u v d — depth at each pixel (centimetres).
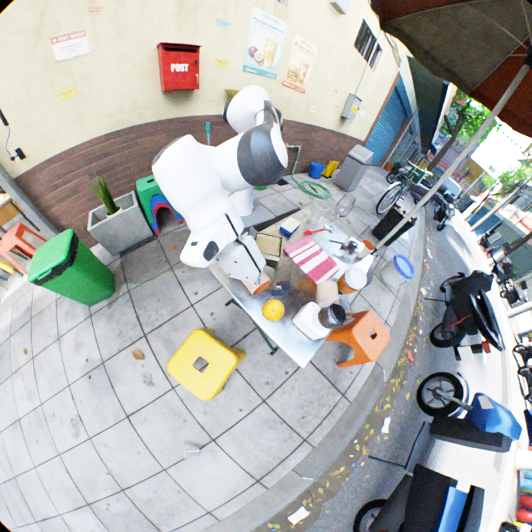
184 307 94.2
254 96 23.9
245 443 56.1
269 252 57.9
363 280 49.9
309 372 86.0
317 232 76.7
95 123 43.7
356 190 268.2
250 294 51.7
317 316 39.9
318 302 50.1
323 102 143.5
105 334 69.0
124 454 32.8
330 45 70.2
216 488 35.5
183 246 120.3
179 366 50.6
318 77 106.3
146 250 110.9
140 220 100.6
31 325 44.2
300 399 75.6
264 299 51.6
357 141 274.2
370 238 180.4
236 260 26.8
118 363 62.9
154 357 72.4
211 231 21.4
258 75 82.8
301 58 79.1
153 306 89.1
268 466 48.8
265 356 87.9
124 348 69.5
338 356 94.3
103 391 49.9
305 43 64.3
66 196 57.3
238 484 39.4
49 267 36.7
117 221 85.3
